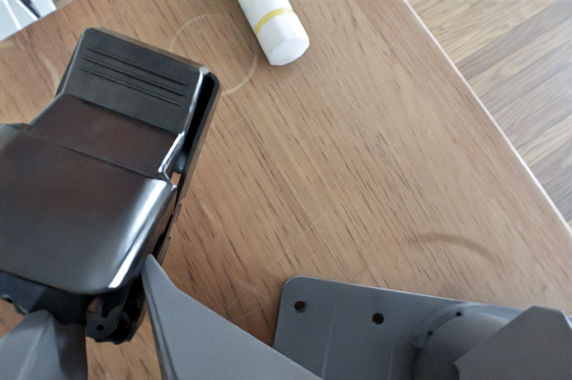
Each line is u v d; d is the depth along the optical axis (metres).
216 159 0.211
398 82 0.219
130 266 0.085
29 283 0.075
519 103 1.008
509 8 1.047
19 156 0.093
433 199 0.210
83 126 0.109
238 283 0.202
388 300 0.191
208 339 0.069
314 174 0.211
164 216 0.102
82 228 0.085
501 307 0.192
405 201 0.210
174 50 0.220
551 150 0.991
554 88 1.016
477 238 0.208
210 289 0.202
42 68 0.217
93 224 0.087
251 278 0.203
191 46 0.220
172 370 0.062
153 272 0.097
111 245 0.085
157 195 0.100
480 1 1.048
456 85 0.220
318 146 0.213
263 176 0.210
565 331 0.105
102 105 0.116
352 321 0.190
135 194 0.097
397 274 0.204
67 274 0.077
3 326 0.197
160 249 0.128
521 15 1.045
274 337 0.191
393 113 0.217
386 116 0.216
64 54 0.219
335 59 0.221
